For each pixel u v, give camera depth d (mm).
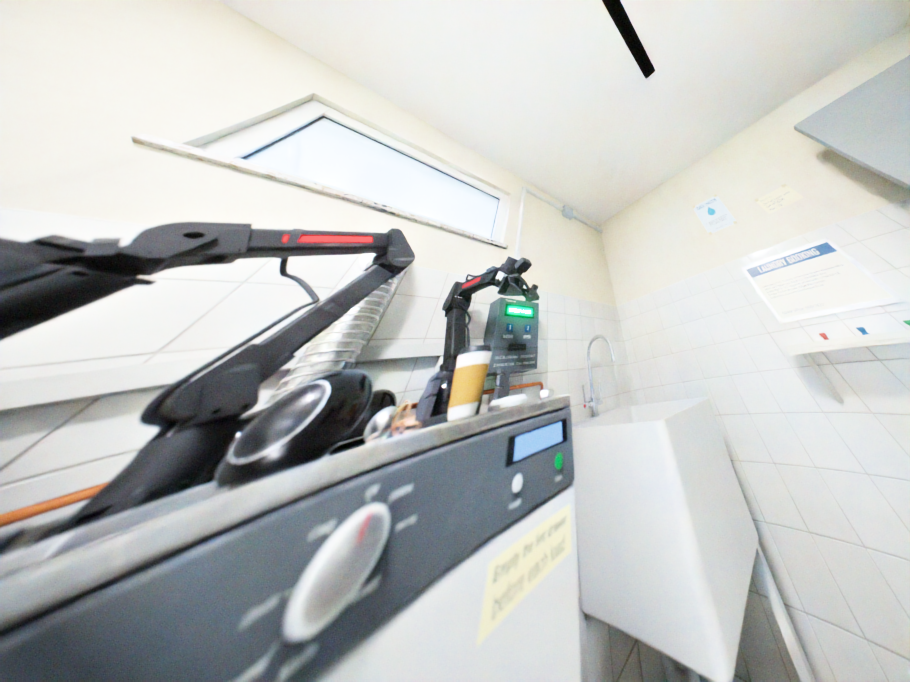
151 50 781
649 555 627
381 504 264
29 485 449
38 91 636
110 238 350
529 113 1440
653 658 913
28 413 467
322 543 237
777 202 1431
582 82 1344
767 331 1206
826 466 955
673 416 763
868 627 838
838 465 940
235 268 636
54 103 636
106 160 626
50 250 330
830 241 1188
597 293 1798
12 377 473
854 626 850
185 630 200
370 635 242
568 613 341
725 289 1412
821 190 1316
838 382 1005
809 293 1156
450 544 285
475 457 331
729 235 1539
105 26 757
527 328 1034
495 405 479
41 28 694
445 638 266
